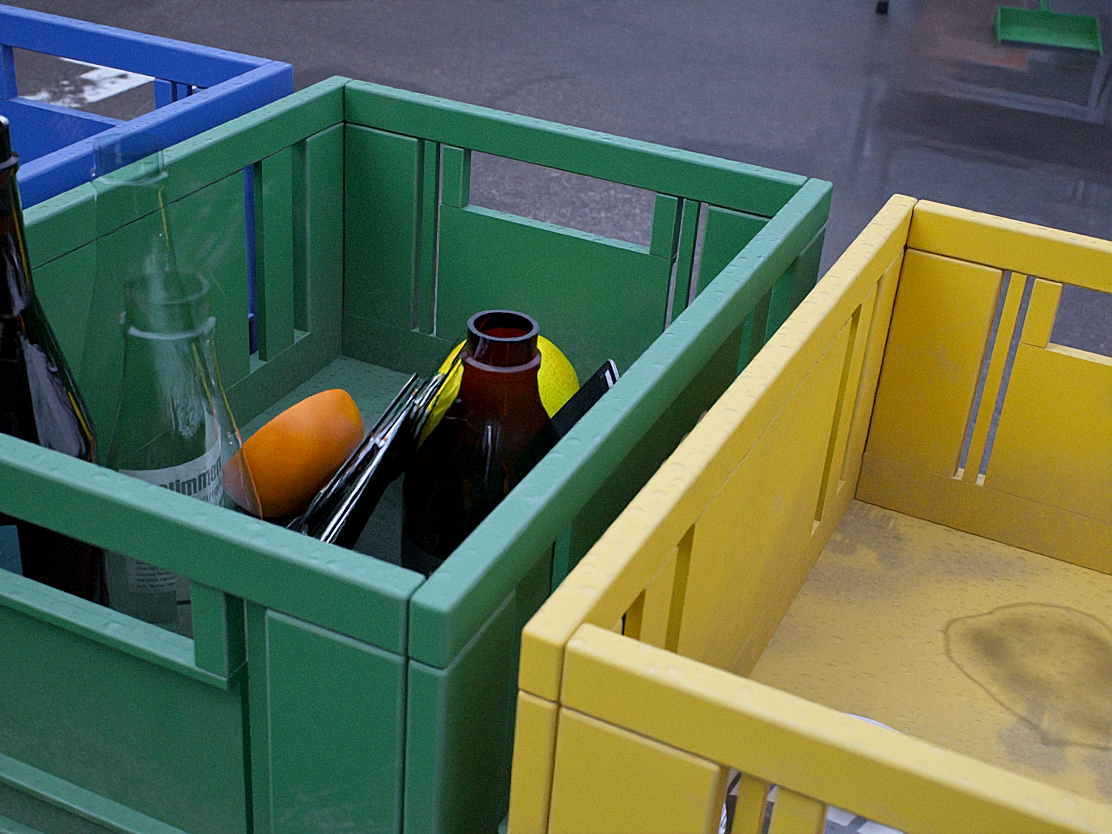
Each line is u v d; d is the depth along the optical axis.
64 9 3.252
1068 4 4.052
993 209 2.580
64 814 0.499
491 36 3.321
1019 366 0.675
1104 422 0.669
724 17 3.635
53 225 0.587
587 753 0.382
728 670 0.570
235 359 0.736
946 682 0.619
